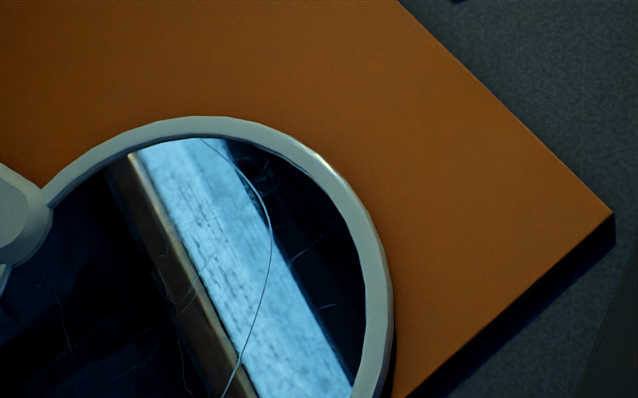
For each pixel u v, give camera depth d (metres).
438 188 0.311
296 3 0.344
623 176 0.304
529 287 0.295
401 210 0.312
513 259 0.298
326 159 0.323
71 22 0.365
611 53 0.317
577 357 0.292
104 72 0.355
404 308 0.302
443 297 0.300
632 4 0.320
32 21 0.369
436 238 0.306
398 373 0.297
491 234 0.302
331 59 0.334
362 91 0.327
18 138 0.355
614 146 0.307
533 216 0.301
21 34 0.369
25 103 0.359
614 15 0.320
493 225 0.303
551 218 0.299
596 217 0.296
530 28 0.326
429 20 0.336
